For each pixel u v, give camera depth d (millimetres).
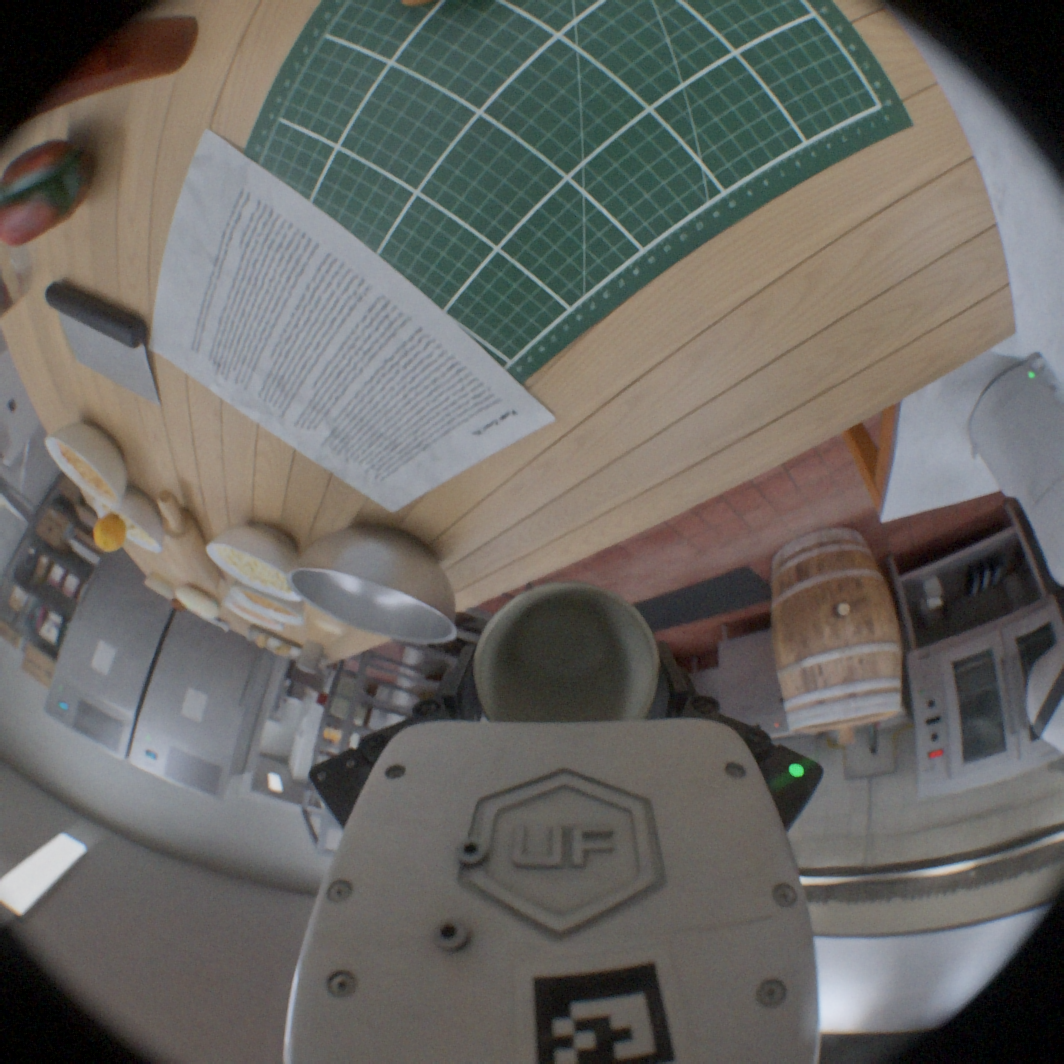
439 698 140
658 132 96
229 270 165
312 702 7530
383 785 76
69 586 1663
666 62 66
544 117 98
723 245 135
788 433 220
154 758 1535
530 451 282
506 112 98
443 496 347
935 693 1089
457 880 52
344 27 53
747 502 1562
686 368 200
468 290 179
